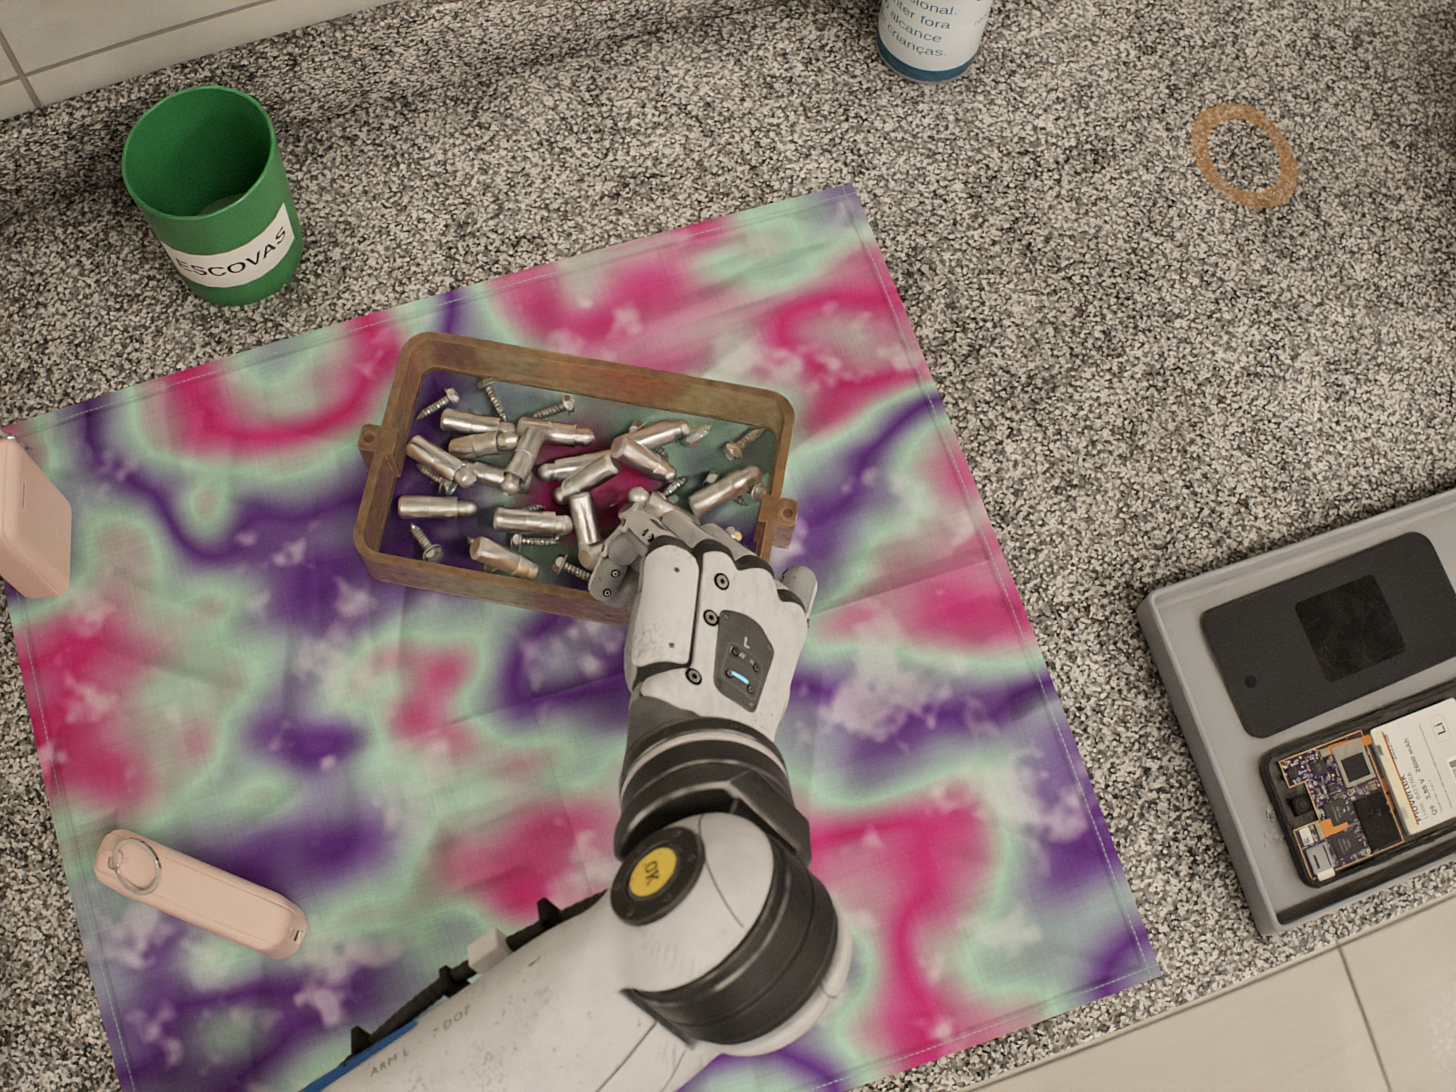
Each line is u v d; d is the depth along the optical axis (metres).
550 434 0.818
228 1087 0.726
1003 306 0.868
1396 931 1.670
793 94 0.903
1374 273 0.888
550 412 0.827
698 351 0.851
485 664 0.795
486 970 0.583
